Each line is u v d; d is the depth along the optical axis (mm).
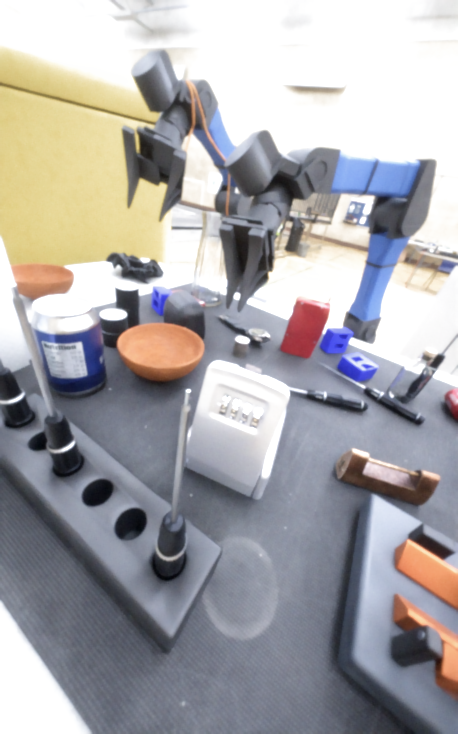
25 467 189
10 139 1042
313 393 392
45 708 137
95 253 1310
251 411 204
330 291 3943
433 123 8211
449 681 124
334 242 11010
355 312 652
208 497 243
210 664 158
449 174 8473
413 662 144
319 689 158
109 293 600
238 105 10859
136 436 284
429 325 1996
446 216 8906
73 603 169
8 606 162
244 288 389
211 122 533
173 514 123
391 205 501
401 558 194
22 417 215
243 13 9577
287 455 301
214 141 569
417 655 140
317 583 203
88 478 191
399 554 198
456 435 391
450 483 311
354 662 151
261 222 346
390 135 8831
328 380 453
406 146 8735
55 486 182
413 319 3502
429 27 7511
